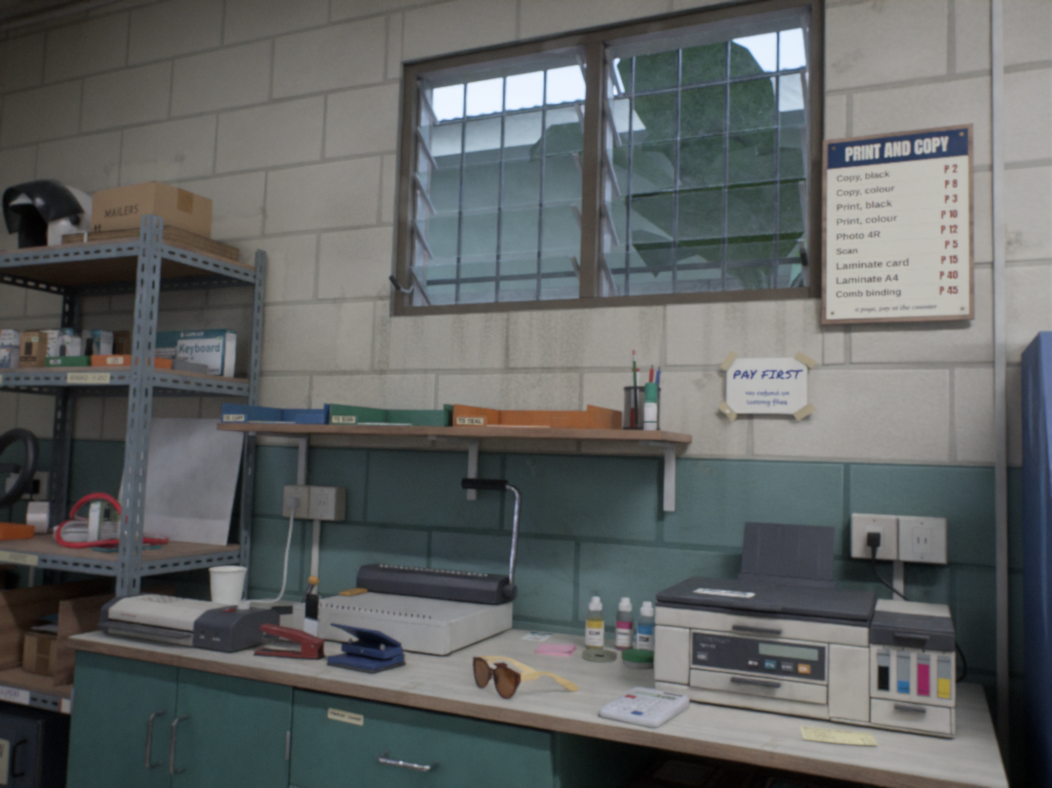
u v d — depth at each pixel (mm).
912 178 1813
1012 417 1724
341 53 2483
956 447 1760
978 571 1728
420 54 2372
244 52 2635
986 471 1735
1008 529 1711
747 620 1464
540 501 2122
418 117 2417
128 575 2083
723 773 1796
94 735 1825
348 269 2411
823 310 1866
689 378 1996
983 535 1728
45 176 2959
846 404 1853
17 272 2615
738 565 1918
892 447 1810
